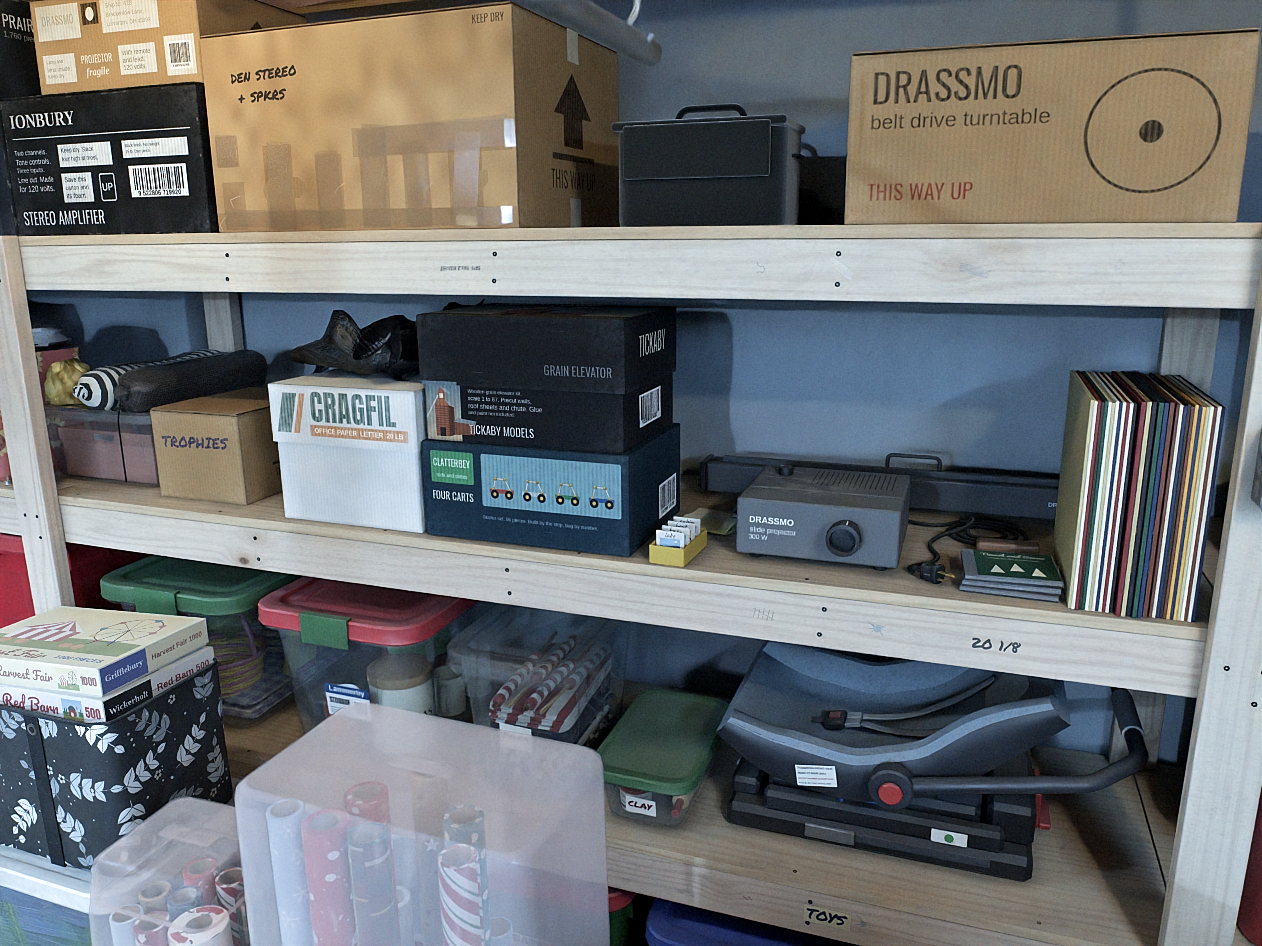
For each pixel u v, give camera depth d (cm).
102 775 160.0
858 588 146.1
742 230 139.3
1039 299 127.7
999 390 190.4
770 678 191.4
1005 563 147.6
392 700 197.1
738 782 177.0
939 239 130.4
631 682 233.4
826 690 194.2
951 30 178.5
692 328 209.6
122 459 200.8
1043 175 126.8
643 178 149.1
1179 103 119.5
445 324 163.0
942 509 181.5
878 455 201.8
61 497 202.5
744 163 143.0
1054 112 124.6
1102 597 135.5
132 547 198.5
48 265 188.6
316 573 182.6
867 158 134.0
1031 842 160.7
